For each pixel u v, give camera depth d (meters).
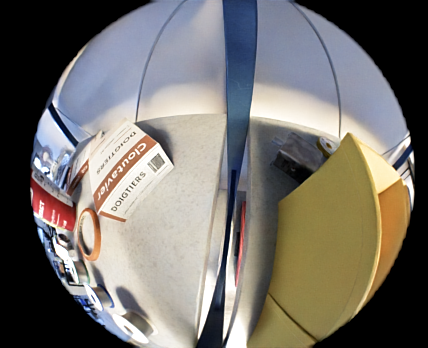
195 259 0.093
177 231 0.106
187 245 0.099
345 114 0.151
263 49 0.104
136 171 0.095
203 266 0.090
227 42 0.066
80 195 0.125
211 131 0.170
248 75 0.103
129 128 0.123
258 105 0.216
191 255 0.095
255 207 0.115
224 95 0.206
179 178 0.134
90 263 0.066
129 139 0.111
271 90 0.178
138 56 0.101
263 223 0.107
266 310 0.054
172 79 0.171
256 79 0.163
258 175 0.132
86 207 0.114
